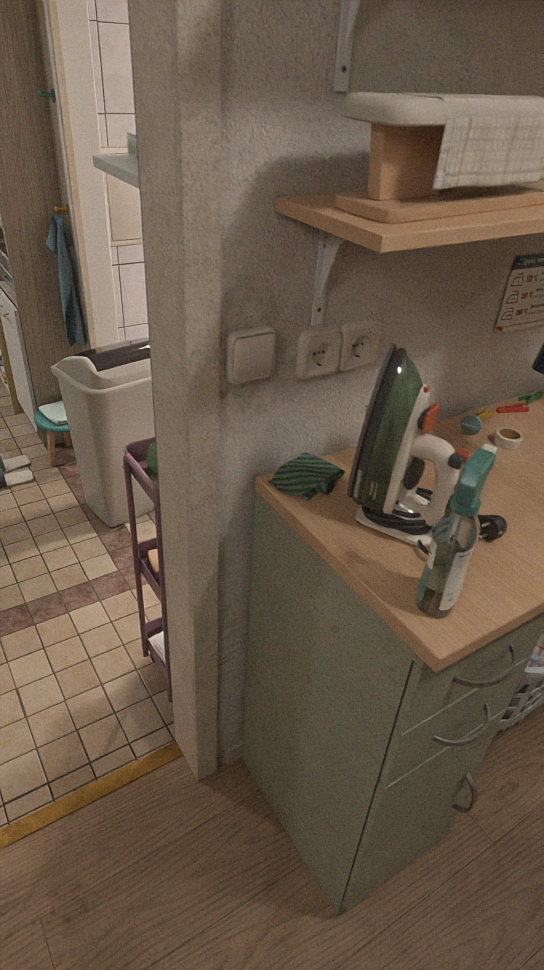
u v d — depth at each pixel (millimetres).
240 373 921
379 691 897
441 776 1099
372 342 1037
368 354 1047
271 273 875
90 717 1635
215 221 776
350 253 931
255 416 1000
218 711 1413
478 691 962
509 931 1283
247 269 851
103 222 2173
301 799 1284
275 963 1217
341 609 927
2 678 1719
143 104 756
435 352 1159
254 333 899
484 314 1177
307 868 1361
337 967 1217
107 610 1944
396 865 1263
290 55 731
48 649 1808
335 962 1223
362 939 1258
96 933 1241
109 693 1698
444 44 832
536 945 1266
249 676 1349
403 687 841
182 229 760
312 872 1347
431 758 1014
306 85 760
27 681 1715
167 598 1285
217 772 1530
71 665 1768
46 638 1841
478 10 832
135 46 733
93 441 2056
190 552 1073
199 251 786
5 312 2496
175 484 1043
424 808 1150
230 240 814
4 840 1371
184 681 1352
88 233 2166
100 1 1924
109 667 1768
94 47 1978
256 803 1472
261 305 894
